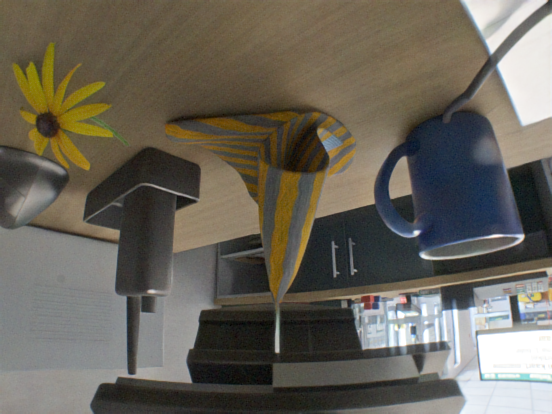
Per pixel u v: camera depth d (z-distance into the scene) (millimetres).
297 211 163
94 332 502
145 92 196
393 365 83
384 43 161
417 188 229
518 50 141
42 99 159
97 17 136
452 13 137
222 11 141
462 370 6929
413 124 237
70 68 167
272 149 189
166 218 275
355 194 379
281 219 165
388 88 198
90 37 147
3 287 409
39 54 153
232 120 218
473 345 8634
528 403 4070
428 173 218
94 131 173
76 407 1291
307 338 99
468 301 1169
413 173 236
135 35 151
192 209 419
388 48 164
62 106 160
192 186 284
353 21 148
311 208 167
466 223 190
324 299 1667
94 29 143
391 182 346
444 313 6363
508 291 1136
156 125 234
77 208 406
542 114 193
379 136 255
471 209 190
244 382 90
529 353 1104
